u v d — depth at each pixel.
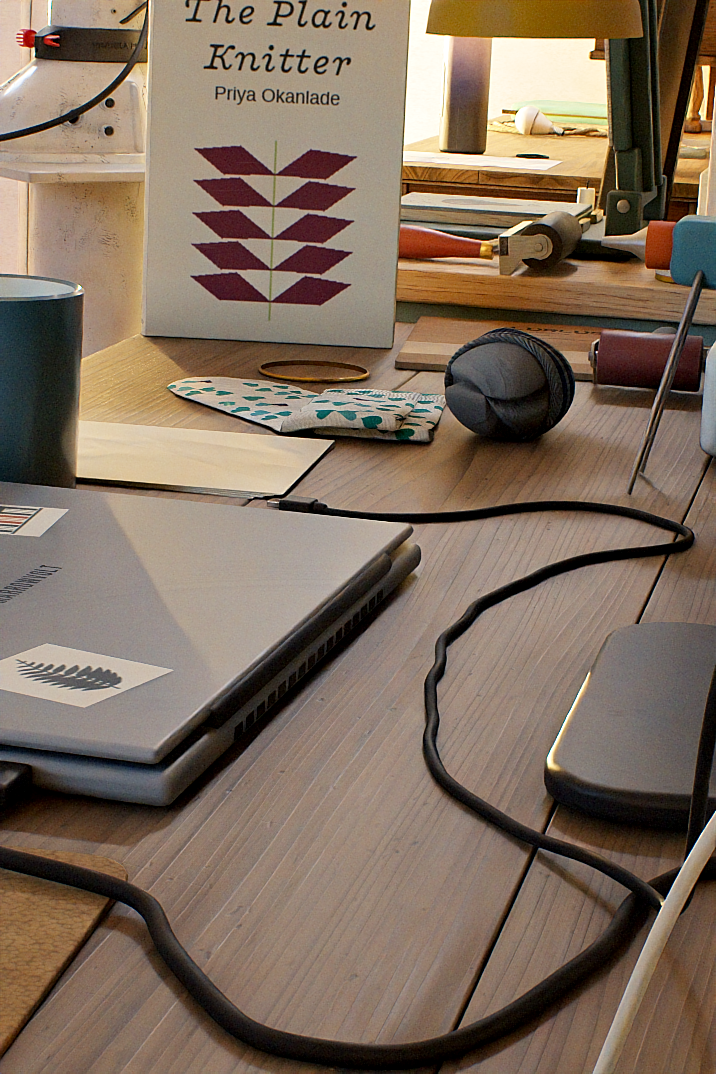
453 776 0.750
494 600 0.957
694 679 0.820
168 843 0.683
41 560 0.909
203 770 0.732
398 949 0.617
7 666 0.772
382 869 0.671
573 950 0.621
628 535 1.084
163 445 1.217
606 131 3.902
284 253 1.562
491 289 1.701
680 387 1.434
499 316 1.716
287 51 1.533
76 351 1.075
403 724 0.799
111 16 2.628
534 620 0.935
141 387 1.394
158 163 1.553
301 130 1.544
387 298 1.566
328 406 1.314
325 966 0.604
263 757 0.760
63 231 2.666
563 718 0.814
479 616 0.937
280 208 1.556
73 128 2.626
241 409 1.322
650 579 1.007
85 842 0.680
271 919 0.632
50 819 0.697
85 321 2.684
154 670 0.775
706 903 0.657
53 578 0.884
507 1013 0.570
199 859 0.672
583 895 0.659
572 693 0.843
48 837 0.683
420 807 0.721
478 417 1.262
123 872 0.651
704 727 0.592
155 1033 0.562
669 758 0.736
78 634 0.813
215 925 0.627
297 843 0.687
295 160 1.548
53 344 1.058
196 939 0.617
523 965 0.611
